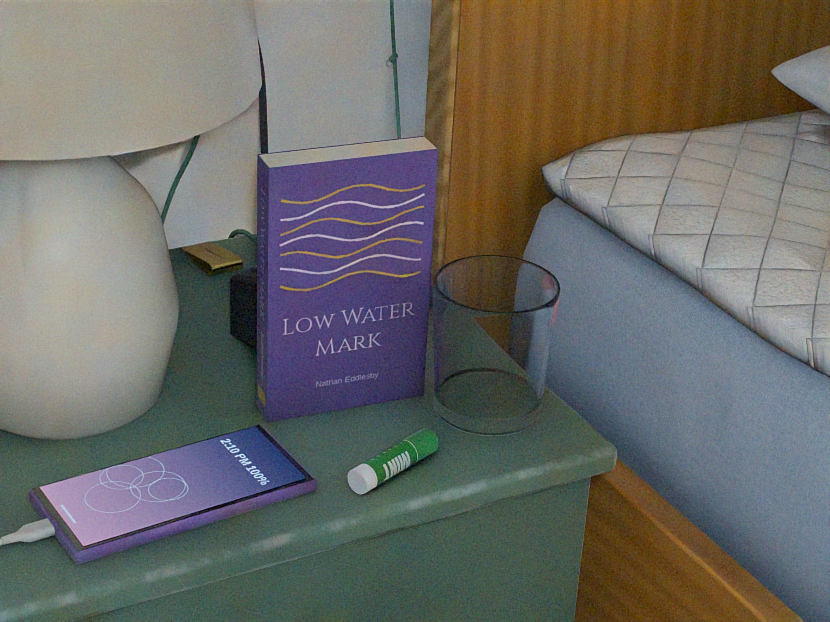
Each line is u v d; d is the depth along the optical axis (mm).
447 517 1014
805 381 1015
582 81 1276
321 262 1010
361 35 1290
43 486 958
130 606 924
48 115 854
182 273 1227
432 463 1017
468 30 1204
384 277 1033
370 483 978
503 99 1247
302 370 1041
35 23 835
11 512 950
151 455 993
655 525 1105
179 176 1207
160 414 1052
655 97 1319
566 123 1287
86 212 968
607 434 1204
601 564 1177
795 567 1036
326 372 1049
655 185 1171
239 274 1117
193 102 895
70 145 863
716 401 1080
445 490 993
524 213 1306
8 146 857
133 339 995
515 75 1242
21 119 852
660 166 1194
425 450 1012
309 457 1016
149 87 871
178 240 1291
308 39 1269
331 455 1020
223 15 901
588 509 1178
